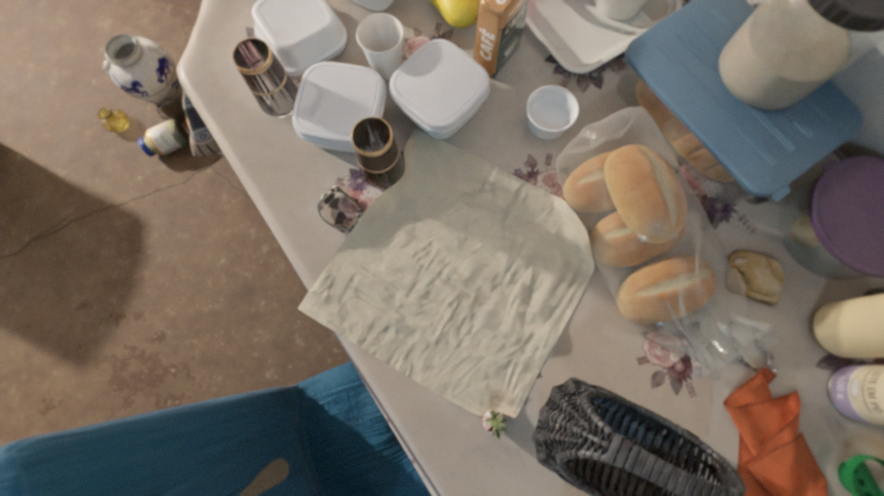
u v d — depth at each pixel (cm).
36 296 159.5
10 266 162.3
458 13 83.8
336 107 77.5
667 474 48.5
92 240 164.1
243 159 82.0
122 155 172.0
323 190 81.5
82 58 182.6
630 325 74.8
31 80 180.6
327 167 82.5
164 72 163.2
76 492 46.5
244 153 82.5
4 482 42.2
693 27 75.7
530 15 89.2
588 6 89.4
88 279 160.7
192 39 89.0
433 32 89.0
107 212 166.6
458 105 77.4
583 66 85.7
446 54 79.8
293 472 89.4
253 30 89.8
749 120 71.5
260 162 82.3
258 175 81.4
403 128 84.1
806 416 71.0
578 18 88.8
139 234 164.3
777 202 79.4
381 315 75.5
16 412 150.3
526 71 86.5
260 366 152.4
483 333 74.8
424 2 90.7
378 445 100.7
